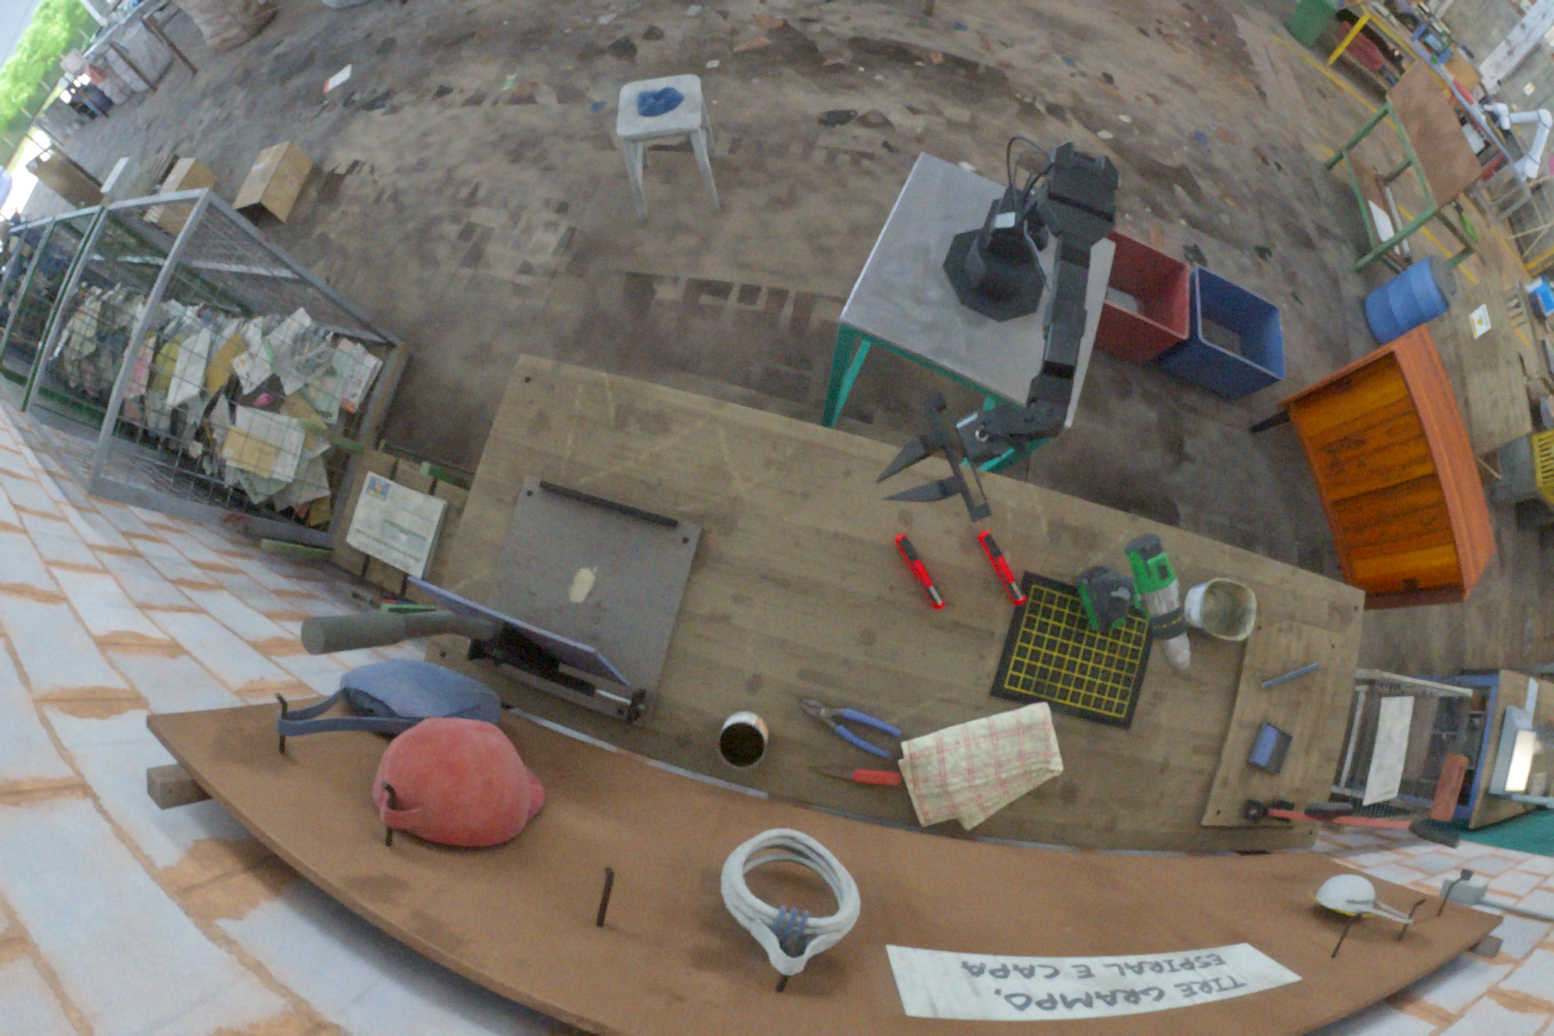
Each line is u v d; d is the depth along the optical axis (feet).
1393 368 3.603
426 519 4.268
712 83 7.270
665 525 3.116
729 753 2.817
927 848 2.506
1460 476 3.204
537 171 6.994
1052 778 2.829
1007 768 2.756
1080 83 7.342
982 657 2.986
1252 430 6.051
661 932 1.336
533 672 2.687
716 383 6.280
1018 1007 1.162
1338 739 2.741
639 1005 0.982
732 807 2.543
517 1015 0.989
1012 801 2.811
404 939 0.909
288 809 1.101
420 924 0.964
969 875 2.216
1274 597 2.991
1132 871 2.367
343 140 7.445
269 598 3.402
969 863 2.368
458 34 7.911
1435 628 5.377
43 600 1.163
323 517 5.572
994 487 3.176
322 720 1.522
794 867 2.022
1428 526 3.533
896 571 3.090
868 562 3.103
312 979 0.740
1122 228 6.712
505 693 2.971
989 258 3.135
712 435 3.258
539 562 3.097
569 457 3.245
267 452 4.757
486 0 8.139
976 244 3.167
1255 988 1.047
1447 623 5.370
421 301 6.612
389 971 0.926
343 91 7.801
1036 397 2.001
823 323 6.410
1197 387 6.228
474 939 1.005
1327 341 6.397
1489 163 6.344
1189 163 7.032
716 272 6.567
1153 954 1.442
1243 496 5.931
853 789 2.853
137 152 8.558
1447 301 4.622
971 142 6.990
